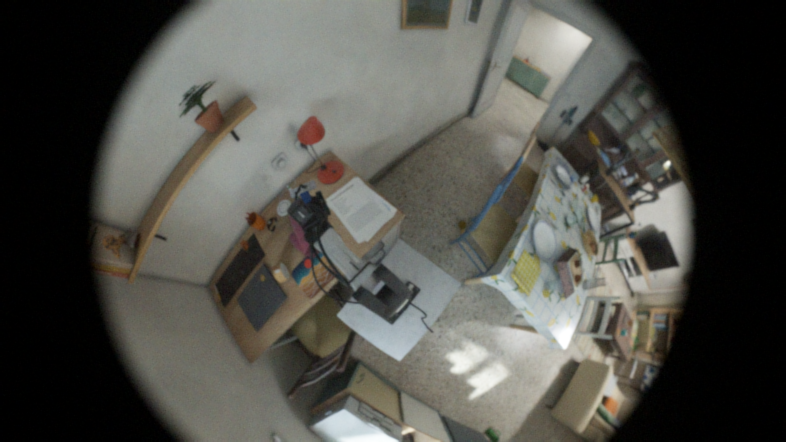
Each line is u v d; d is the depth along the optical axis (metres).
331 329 0.990
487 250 1.163
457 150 1.999
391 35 0.589
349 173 0.995
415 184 1.828
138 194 0.187
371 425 0.504
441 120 1.896
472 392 1.120
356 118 1.022
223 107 0.352
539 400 0.925
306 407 0.645
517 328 1.222
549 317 0.699
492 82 1.700
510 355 1.235
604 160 1.093
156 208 0.241
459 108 1.969
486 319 1.396
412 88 1.122
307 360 1.190
